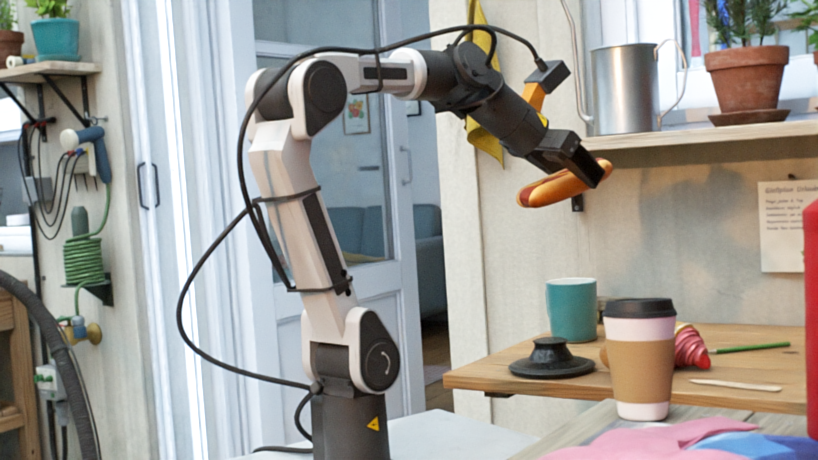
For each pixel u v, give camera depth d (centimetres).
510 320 189.1
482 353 192.1
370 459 100.3
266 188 95.7
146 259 251.7
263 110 97.3
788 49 151.1
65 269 246.9
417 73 106.2
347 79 98.6
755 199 160.7
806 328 77.8
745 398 116.4
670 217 169.1
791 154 156.8
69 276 246.5
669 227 169.4
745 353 140.6
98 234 257.4
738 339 151.0
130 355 252.9
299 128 92.8
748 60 149.0
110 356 259.4
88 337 259.1
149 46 255.1
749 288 162.6
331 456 101.3
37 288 271.9
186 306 261.5
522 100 116.3
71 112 258.9
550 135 116.3
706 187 165.1
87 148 251.8
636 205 172.4
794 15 149.9
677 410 89.8
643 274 172.9
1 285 195.0
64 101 249.4
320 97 93.5
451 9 188.6
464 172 190.4
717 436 79.6
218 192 271.0
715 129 150.5
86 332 242.8
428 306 583.6
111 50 245.7
